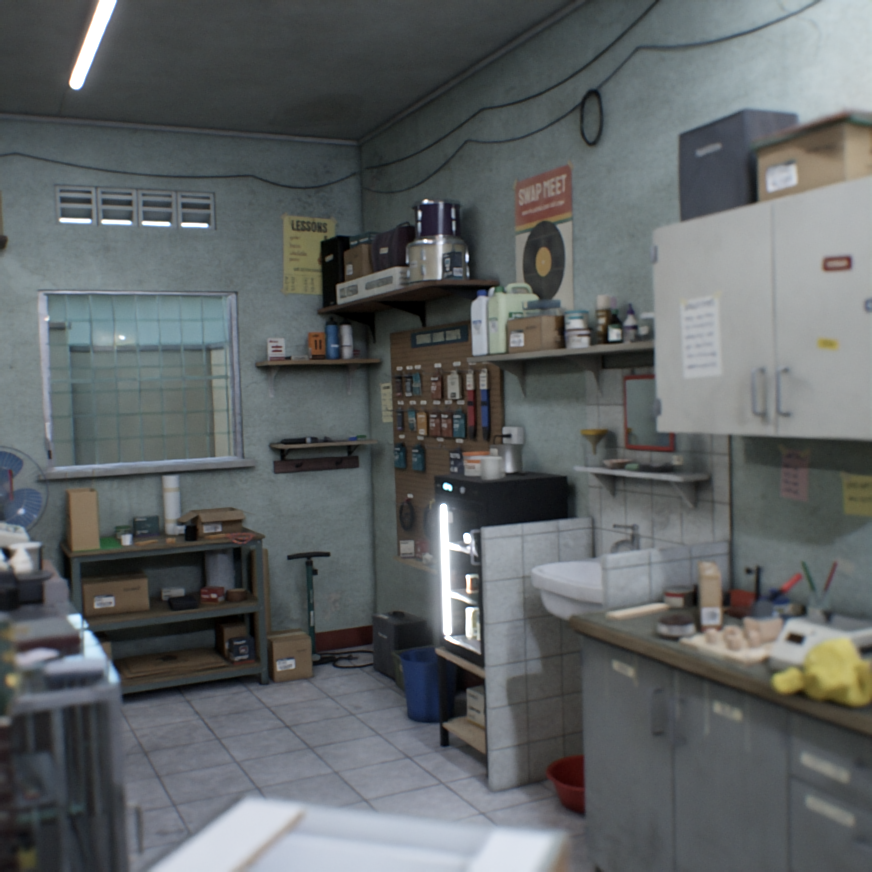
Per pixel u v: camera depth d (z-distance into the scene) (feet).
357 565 18.711
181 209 17.139
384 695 15.659
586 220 12.118
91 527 15.342
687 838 8.048
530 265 13.318
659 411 9.437
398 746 13.383
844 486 8.790
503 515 12.157
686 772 8.021
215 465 17.287
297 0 11.726
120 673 15.873
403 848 4.780
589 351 11.005
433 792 11.807
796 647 7.102
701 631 8.411
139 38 12.772
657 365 9.433
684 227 8.986
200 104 15.787
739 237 8.370
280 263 17.896
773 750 7.135
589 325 12.177
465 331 14.913
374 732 13.965
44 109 15.719
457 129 14.989
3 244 15.533
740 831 7.483
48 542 16.323
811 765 6.813
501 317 12.764
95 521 15.362
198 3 11.702
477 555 12.199
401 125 16.782
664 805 8.298
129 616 15.555
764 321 8.164
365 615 18.810
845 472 8.777
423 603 16.966
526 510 12.297
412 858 4.665
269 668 16.782
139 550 15.458
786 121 8.668
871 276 7.189
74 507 15.223
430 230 14.322
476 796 11.650
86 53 12.601
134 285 16.802
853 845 6.363
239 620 17.245
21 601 8.898
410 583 17.412
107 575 16.259
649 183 11.004
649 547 11.297
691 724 7.937
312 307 18.182
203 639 17.485
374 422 18.515
